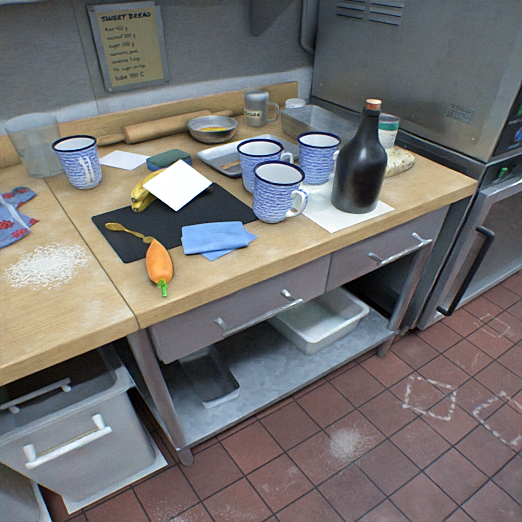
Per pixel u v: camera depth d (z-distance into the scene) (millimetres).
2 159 1020
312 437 1355
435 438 1349
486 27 875
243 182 914
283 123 1188
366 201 844
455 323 1766
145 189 831
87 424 846
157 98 1197
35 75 979
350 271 961
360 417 1414
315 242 791
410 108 1144
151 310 650
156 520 1137
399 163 992
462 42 936
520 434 1353
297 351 1408
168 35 1092
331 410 1436
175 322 727
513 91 897
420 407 1444
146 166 1037
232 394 1222
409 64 1080
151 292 677
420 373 1561
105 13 965
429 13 965
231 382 1286
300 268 835
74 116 1099
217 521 1140
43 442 803
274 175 820
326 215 863
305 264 836
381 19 1078
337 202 869
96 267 725
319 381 1532
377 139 774
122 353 1388
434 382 1528
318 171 918
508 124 956
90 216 854
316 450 1319
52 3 897
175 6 1050
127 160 1060
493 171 1076
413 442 1339
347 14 1158
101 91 1092
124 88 1116
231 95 1271
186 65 1177
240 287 741
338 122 1158
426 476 1246
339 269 926
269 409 1438
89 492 1084
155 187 841
